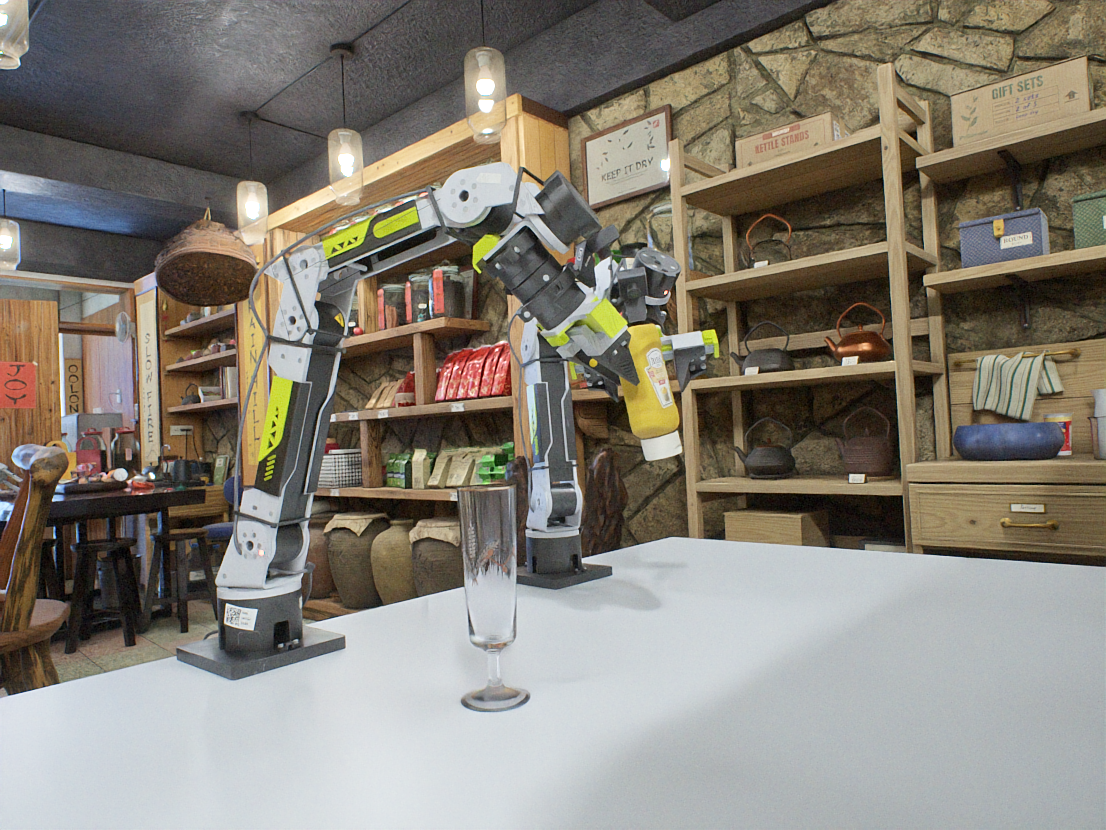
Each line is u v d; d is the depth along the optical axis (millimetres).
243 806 508
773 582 1148
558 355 1264
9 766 592
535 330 1229
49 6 2904
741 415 2623
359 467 4087
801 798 483
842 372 2054
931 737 566
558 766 546
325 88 3676
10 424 5575
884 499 2349
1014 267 1904
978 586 1057
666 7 2672
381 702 699
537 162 3047
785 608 983
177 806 512
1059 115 1850
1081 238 1842
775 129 2271
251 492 853
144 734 647
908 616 915
